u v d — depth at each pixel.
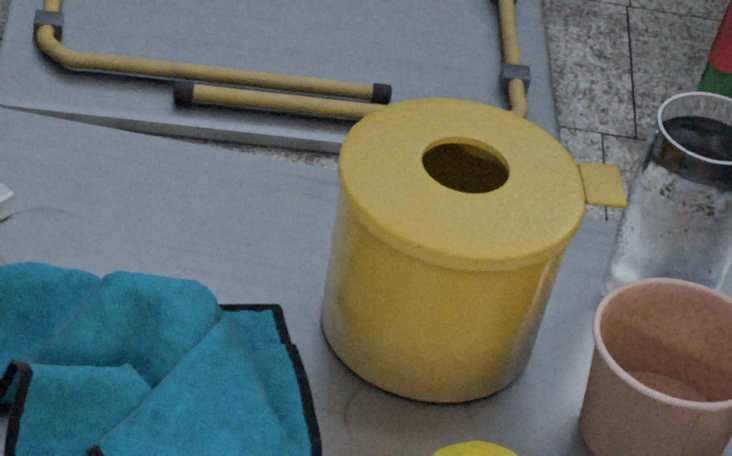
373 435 1.103
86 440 1.063
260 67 2.574
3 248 1.171
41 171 1.225
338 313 1.126
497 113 1.134
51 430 1.058
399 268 1.067
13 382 1.075
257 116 2.500
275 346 1.134
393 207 1.061
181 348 1.087
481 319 1.083
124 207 1.211
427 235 1.050
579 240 1.248
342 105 2.503
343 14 2.685
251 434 1.069
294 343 1.147
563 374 1.159
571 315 1.197
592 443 1.114
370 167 1.082
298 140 2.489
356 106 2.505
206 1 2.663
